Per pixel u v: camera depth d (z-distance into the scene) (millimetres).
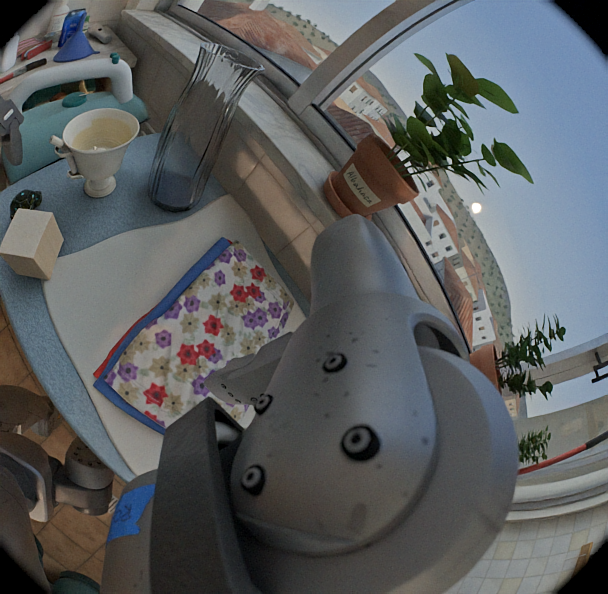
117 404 153
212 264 254
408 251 373
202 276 238
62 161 159
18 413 160
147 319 191
